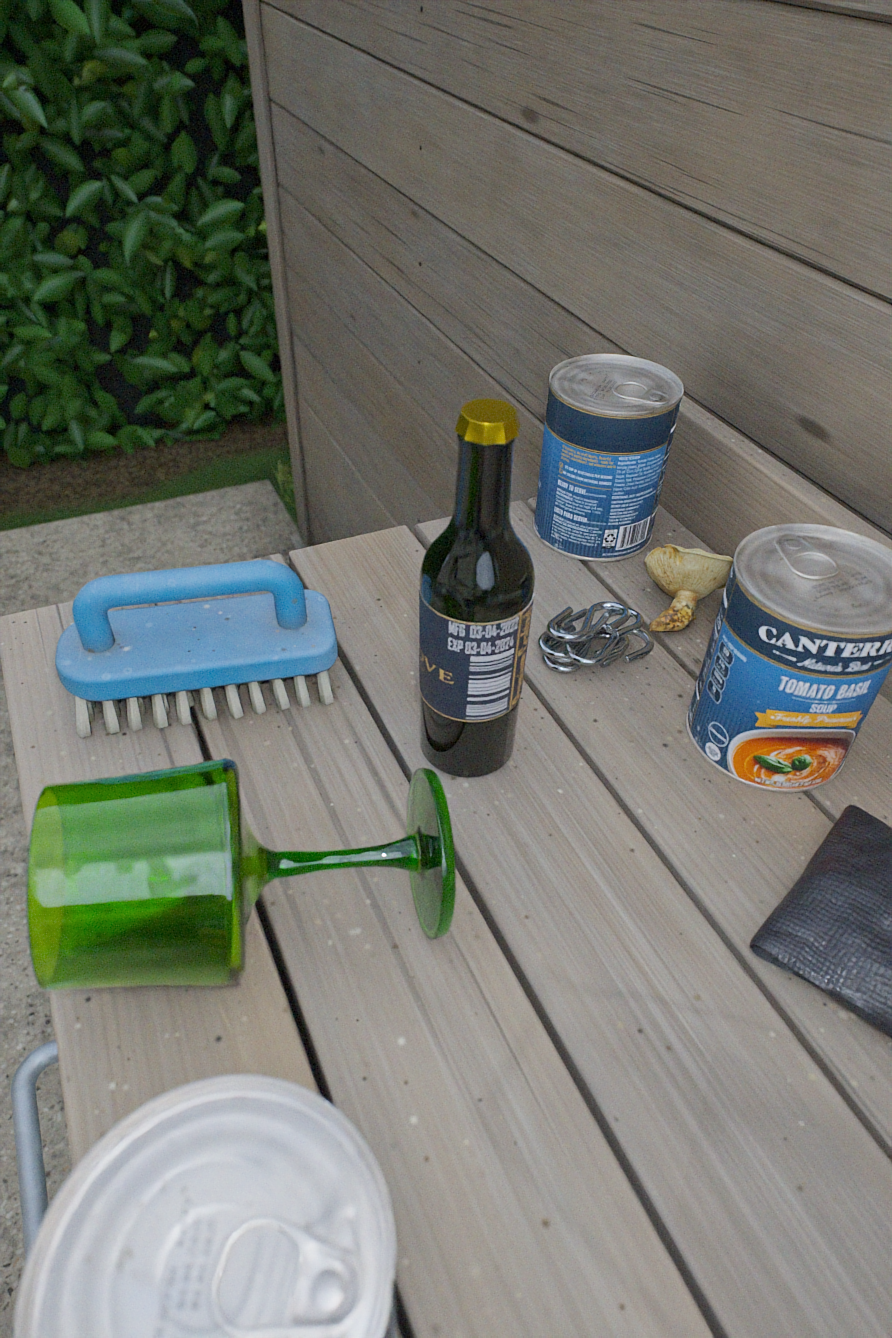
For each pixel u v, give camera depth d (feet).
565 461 1.945
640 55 2.119
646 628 1.925
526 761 1.608
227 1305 0.708
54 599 6.126
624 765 1.609
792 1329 1.005
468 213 3.068
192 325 7.442
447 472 3.838
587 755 1.640
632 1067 1.209
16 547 6.557
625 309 2.414
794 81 1.755
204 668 1.565
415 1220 1.070
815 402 1.906
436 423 3.828
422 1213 1.075
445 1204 1.083
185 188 6.854
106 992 1.269
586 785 1.571
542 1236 1.061
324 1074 1.197
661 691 1.755
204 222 6.787
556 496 2.014
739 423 2.130
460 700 1.441
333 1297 0.707
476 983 1.291
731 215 1.987
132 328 7.167
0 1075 3.783
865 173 1.666
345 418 4.982
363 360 4.438
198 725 1.715
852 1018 1.271
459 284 3.276
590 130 2.357
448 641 1.366
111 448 7.601
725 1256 1.053
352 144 3.838
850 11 1.617
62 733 1.631
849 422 1.839
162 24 5.951
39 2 5.641
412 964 1.310
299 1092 0.818
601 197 2.384
